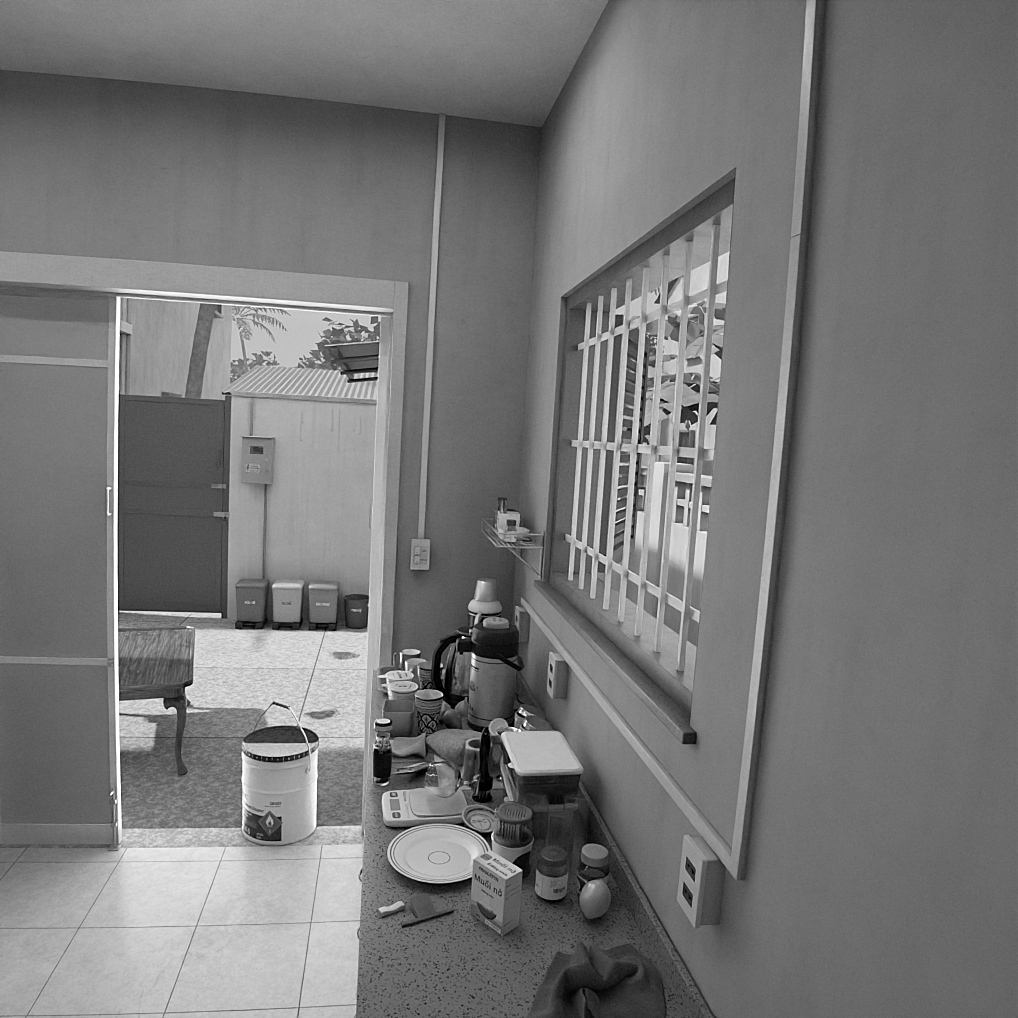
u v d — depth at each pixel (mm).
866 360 812
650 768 1368
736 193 1141
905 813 716
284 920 2512
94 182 2500
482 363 2805
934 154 710
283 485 6341
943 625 682
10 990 2069
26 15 2056
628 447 1784
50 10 2030
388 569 2811
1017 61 607
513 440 2859
